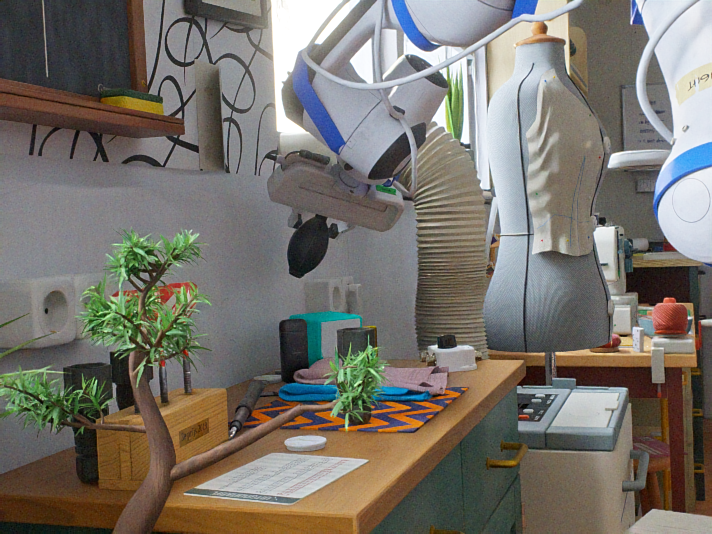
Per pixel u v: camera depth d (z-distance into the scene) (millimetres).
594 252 2044
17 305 870
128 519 594
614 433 1462
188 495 765
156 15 1203
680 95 771
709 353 4986
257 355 1409
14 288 871
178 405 841
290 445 900
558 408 1647
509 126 1941
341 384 569
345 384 554
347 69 1186
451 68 3082
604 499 1449
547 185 1938
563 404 1698
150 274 595
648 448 2497
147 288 592
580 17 5122
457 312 1653
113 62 1089
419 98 1206
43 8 973
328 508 713
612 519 1454
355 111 1169
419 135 1205
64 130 1018
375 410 1069
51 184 963
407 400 1110
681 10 750
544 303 1926
